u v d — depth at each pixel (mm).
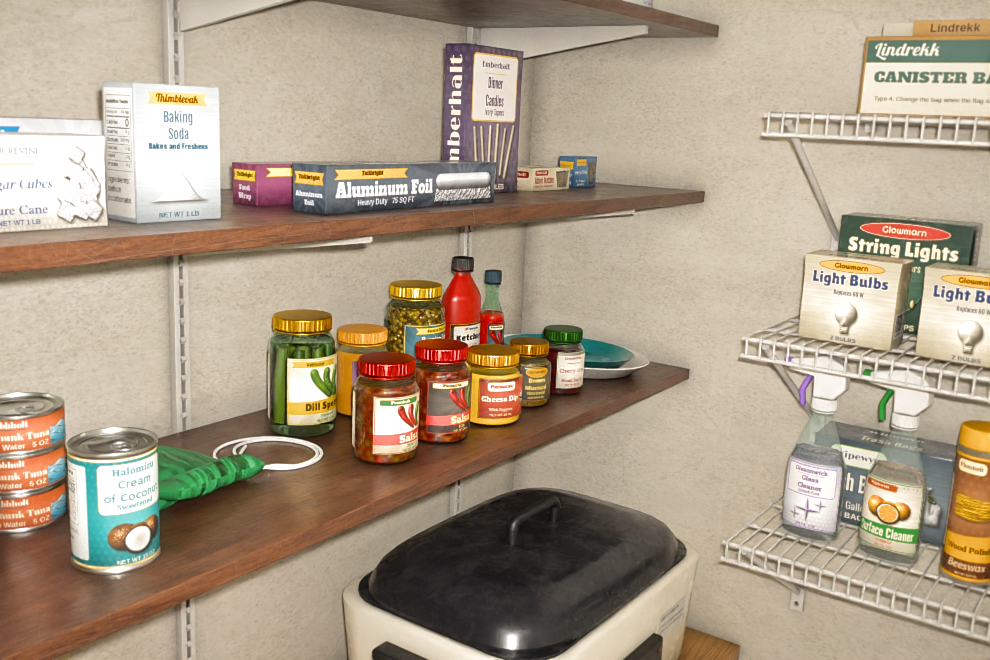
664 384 1642
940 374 1199
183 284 1237
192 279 1263
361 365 1168
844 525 1471
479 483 1883
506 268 1847
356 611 1405
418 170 1111
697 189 1669
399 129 1543
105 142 866
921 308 1245
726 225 1648
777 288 1612
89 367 1161
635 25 1473
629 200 1441
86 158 803
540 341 1447
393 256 1578
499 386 1327
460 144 1325
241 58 1273
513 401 1344
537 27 1571
